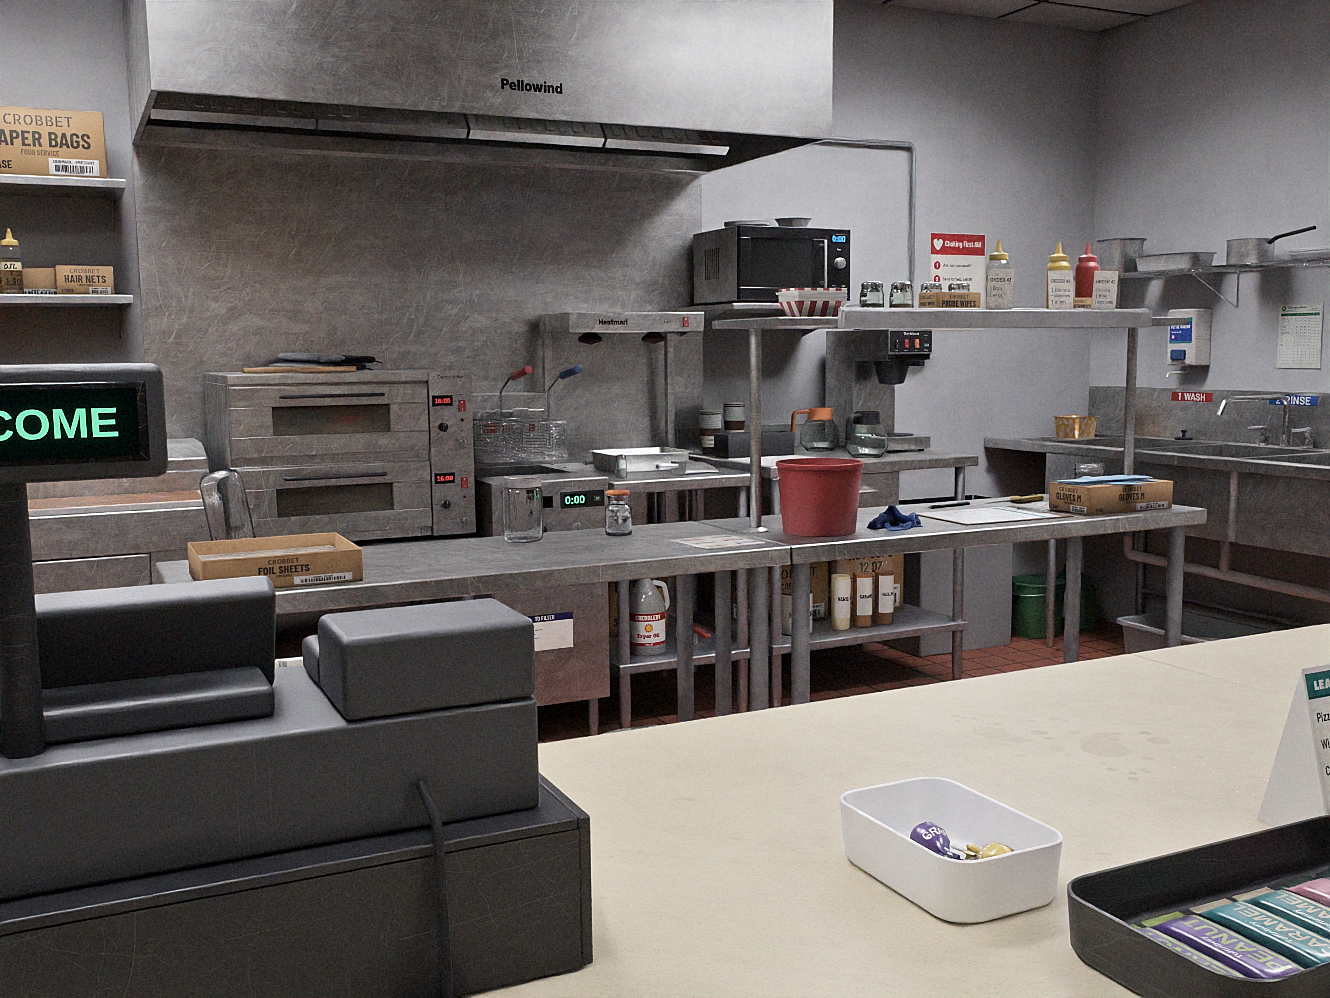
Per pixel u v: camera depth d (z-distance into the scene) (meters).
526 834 0.799
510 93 3.685
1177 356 5.393
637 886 0.956
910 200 5.480
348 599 2.261
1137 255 5.546
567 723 4.472
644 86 3.864
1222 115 5.257
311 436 3.801
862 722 1.367
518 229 4.716
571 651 4.168
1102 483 3.115
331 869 0.747
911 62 5.408
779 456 4.846
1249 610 5.291
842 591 4.753
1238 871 0.923
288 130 4.343
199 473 3.907
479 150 4.523
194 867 0.741
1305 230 4.759
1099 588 6.056
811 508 2.767
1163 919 0.865
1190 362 5.360
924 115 5.465
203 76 3.324
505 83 3.675
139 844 0.722
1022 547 5.961
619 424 4.978
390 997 0.771
